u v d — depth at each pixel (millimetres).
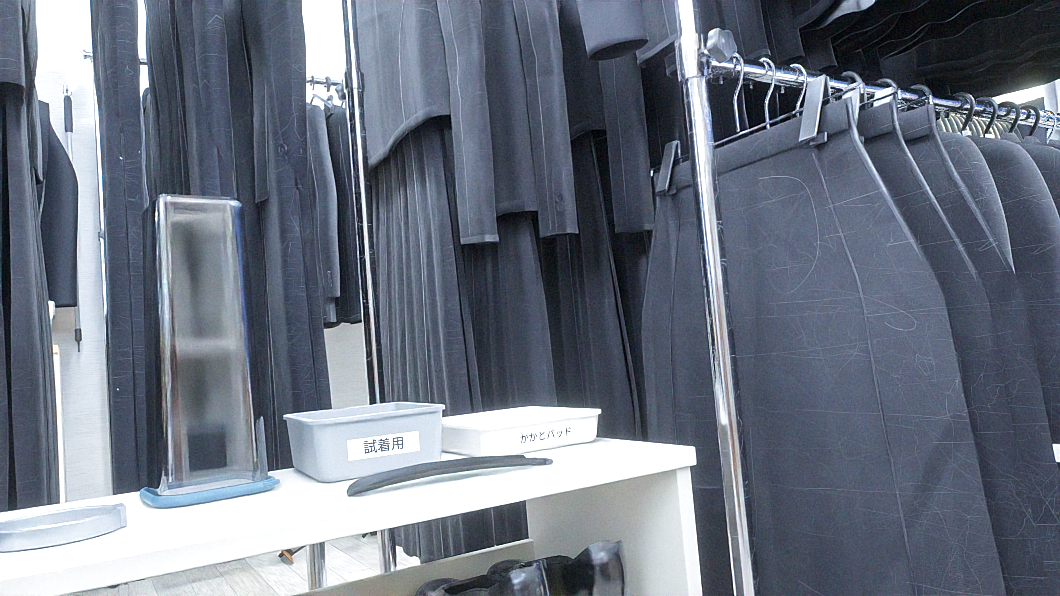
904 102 1101
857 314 773
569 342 1392
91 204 2725
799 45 1196
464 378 1131
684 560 749
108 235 848
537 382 1204
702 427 981
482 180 1069
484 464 686
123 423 811
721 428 856
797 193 838
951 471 693
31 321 830
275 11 990
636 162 1234
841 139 786
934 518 707
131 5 878
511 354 1266
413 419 762
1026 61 1323
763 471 888
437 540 1204
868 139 827
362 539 2993
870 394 763
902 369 730
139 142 881
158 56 1174
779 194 860
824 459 812
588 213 1340
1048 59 1291
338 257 2578
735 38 1208
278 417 993
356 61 1304
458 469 677
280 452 989
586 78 1309
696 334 986
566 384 1413
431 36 1149
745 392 908
